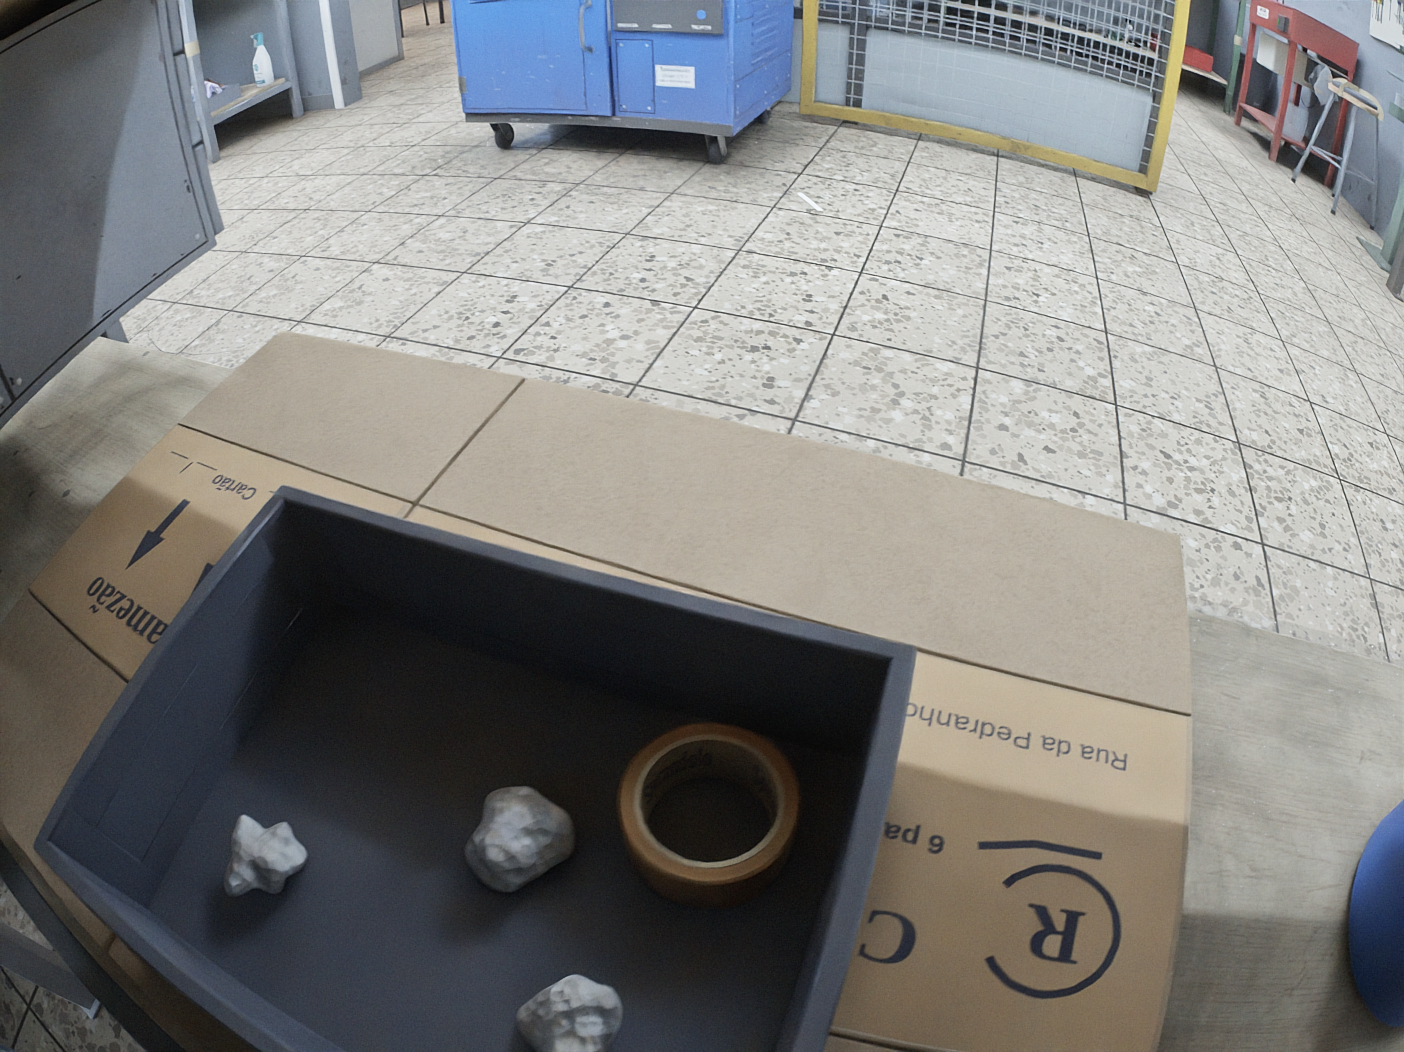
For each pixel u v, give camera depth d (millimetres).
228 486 630
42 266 545
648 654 424
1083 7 3903
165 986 305
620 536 584
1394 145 1898
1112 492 1000
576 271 1456
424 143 2177
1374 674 510
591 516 599
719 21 1536
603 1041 295
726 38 1572
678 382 1182
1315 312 1486
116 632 503
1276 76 3230
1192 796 462
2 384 531
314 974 324
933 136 2154
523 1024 306
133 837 327
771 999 331
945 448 1068
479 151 2061
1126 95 1736
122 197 623
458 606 457
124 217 637
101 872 296
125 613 518
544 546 577
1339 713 489
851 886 280
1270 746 480
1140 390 1183
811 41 1999
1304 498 986
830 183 1800
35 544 652
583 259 1494
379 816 402
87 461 758
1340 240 1980
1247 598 849
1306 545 912
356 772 422
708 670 416
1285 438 1098
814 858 389
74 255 585
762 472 634
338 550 464
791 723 429
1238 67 3311
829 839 397
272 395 731
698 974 342
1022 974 338
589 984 311
